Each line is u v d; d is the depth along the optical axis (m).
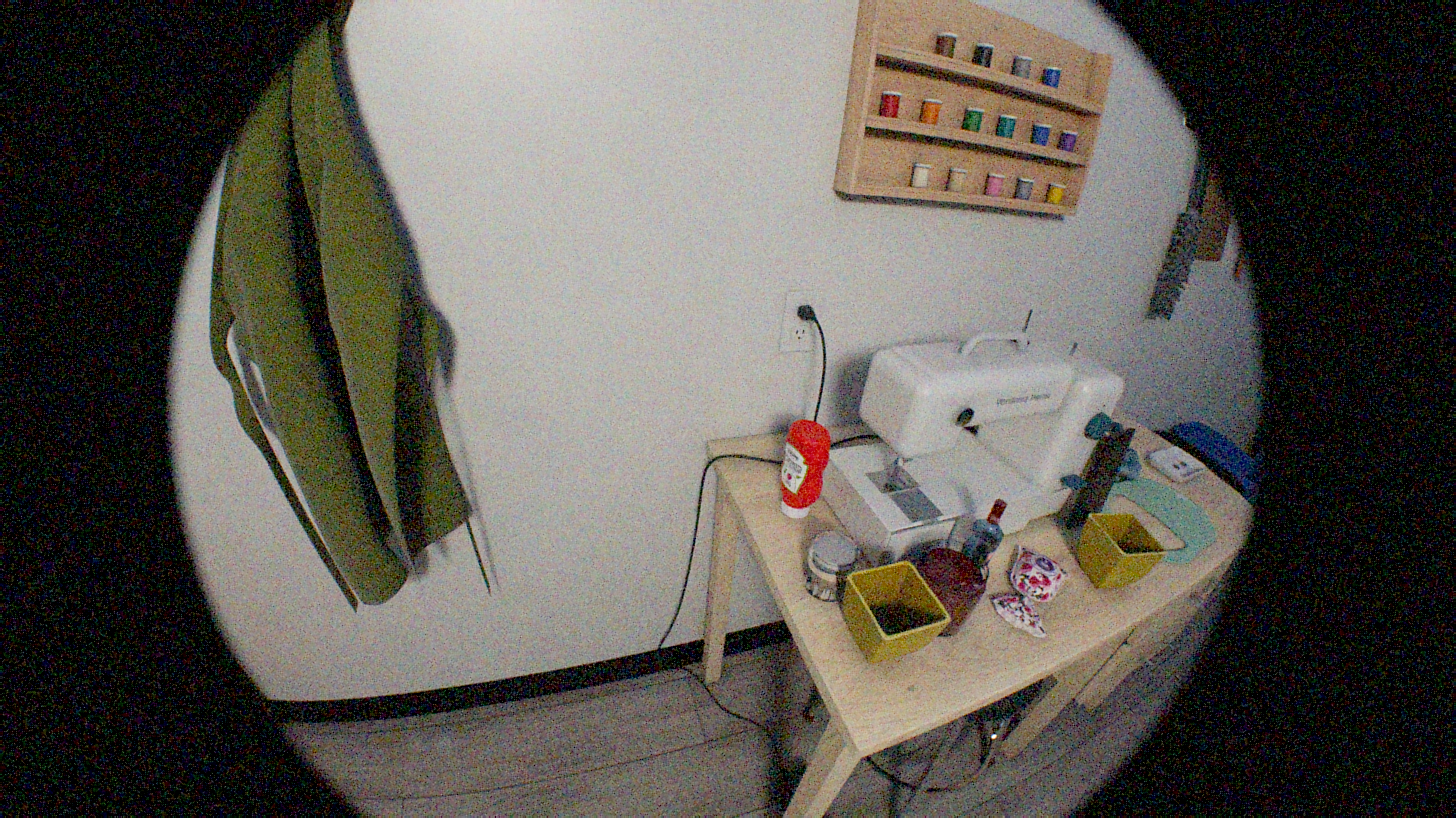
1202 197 1.001
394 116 0.519
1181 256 0.995
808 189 0.721
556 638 1.070
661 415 0.849
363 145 0.523
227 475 0.656
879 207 0.771
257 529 0.717
